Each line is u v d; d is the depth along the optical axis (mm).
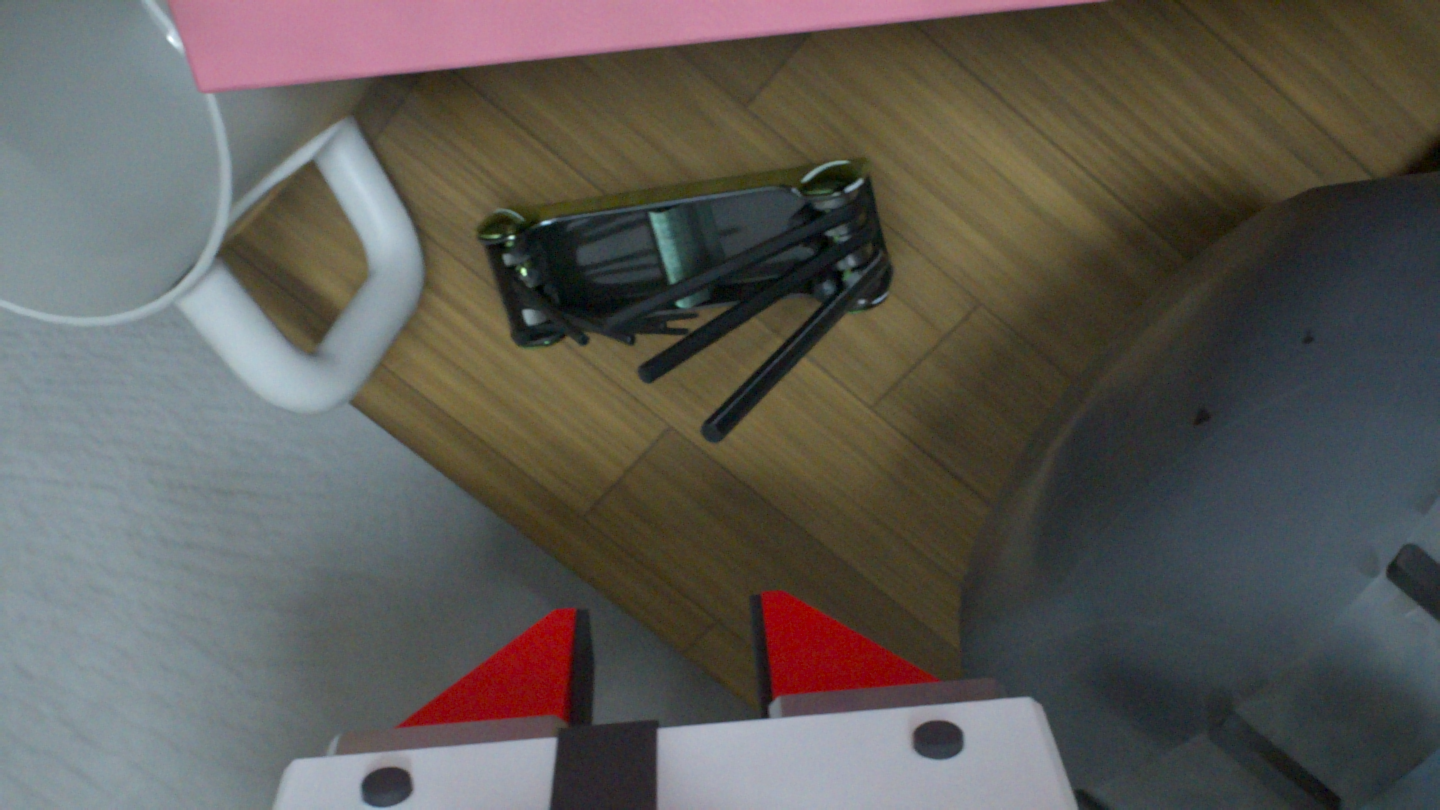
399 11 248
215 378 527
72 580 455
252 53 256
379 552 525
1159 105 408
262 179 358
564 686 259
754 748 220
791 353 399
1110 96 410
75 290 375
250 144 346
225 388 527
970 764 214
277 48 255
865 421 469
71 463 477
